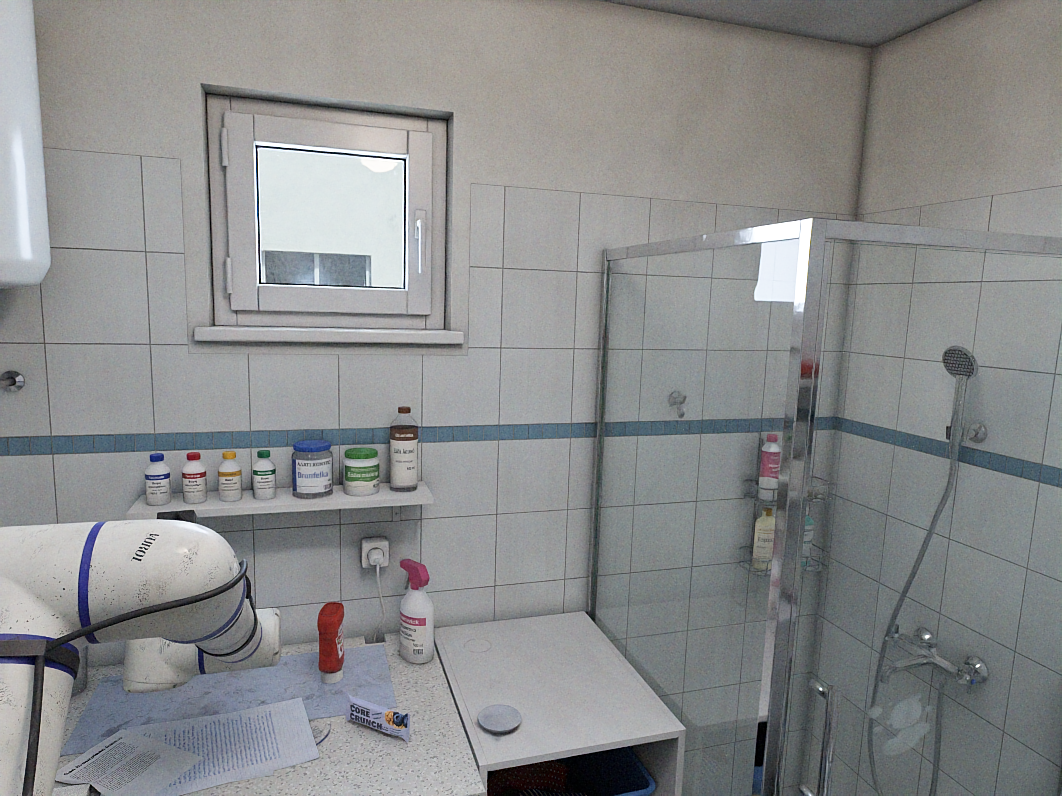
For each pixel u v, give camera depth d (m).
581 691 1.539
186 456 1.571
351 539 1.713
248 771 1.246
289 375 1.612
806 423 1.096
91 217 1.446
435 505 1.765
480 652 1.695
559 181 1.737
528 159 1.706
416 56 1.592
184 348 1.537
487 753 1.318
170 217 1.490
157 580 0.659
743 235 1.214
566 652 1.708
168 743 1.313
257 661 1.184
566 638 1.779
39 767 0.578
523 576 1.870
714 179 1.865
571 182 1.747
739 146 1.873
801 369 1.078
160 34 1.436
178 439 1.561
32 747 0.554
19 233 1.151
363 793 1.202
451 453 1.757
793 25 1.810
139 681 1.121
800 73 1.895
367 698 1.482
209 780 1.220
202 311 1.538
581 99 1.723
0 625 0.603
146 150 1.459
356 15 1.542
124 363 1.505
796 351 1.083
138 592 0.652
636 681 1.587
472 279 1.707
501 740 1.358
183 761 1.266
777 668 1.154
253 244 1.597
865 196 1.984
